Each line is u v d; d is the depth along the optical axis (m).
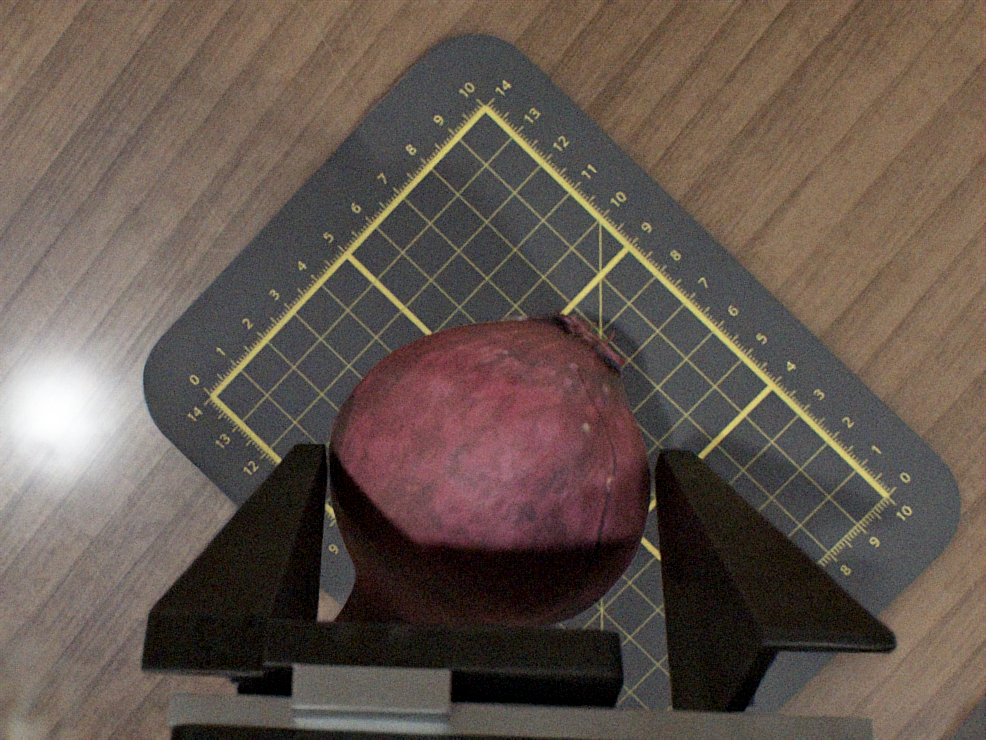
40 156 0.342
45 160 0.342
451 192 0.332
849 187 0.329
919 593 0.335
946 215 0.328
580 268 0.332
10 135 0.342
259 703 0.194
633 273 0.331
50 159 0.342
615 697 0.193
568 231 0.331
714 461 0.333
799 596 0.205
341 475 0.287
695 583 0.242
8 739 0.354
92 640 0.350
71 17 0.339
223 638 0.199
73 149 0.341
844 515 0.332
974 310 0.329
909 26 0.325
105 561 0.349
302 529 0.246
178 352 0.340
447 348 0.282
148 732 0.351
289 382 0.339
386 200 0.334
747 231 0.331
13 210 0.343
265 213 0.339
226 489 0.342
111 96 0.339
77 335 0.345
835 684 0.338
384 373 0.286
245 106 0.337
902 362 0.331
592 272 0.332
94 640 0.350
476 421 0.268
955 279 0.329
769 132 0.329
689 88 0.330
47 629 0.351
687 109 0.330
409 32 0.333
